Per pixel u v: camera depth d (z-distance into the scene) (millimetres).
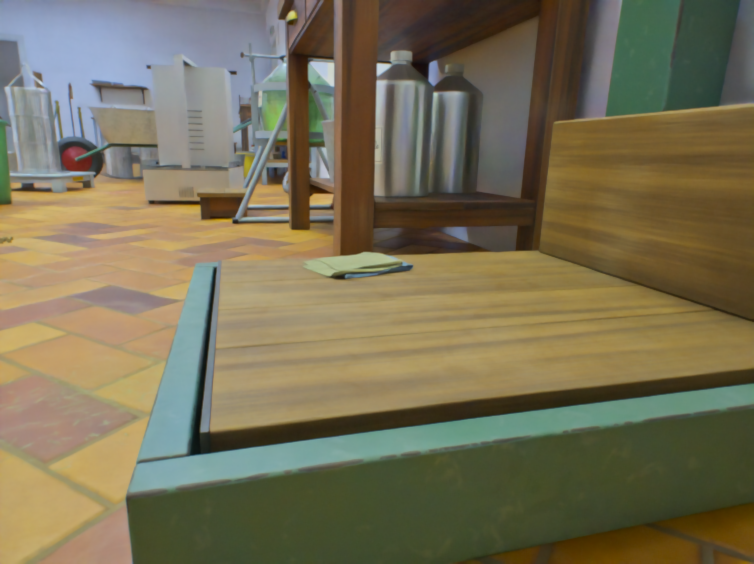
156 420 346
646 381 408
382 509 320
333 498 308
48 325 857
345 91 986
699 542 405
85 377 664
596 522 375
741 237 563
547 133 1125
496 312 568
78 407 588
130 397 613
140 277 1181
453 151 1280
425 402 359
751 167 549
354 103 996
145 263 1327
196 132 2845
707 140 597
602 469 363
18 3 8521
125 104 9292
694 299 622
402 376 400
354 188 1039
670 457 379
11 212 2257
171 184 2699
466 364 426
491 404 372
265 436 329
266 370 406
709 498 402
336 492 307
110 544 387
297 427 334
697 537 410
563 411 371
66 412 576
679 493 391
